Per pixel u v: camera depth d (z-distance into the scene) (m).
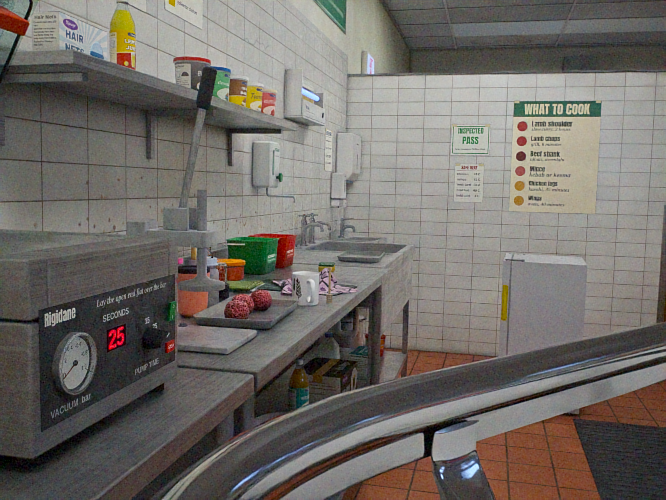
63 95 1.743
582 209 4.741
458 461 0.234
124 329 0.967
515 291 3.725
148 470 0.853
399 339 5.140
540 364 0.261
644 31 7.297
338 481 0.200
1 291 0.772
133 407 1.036
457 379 0.234
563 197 4.765
